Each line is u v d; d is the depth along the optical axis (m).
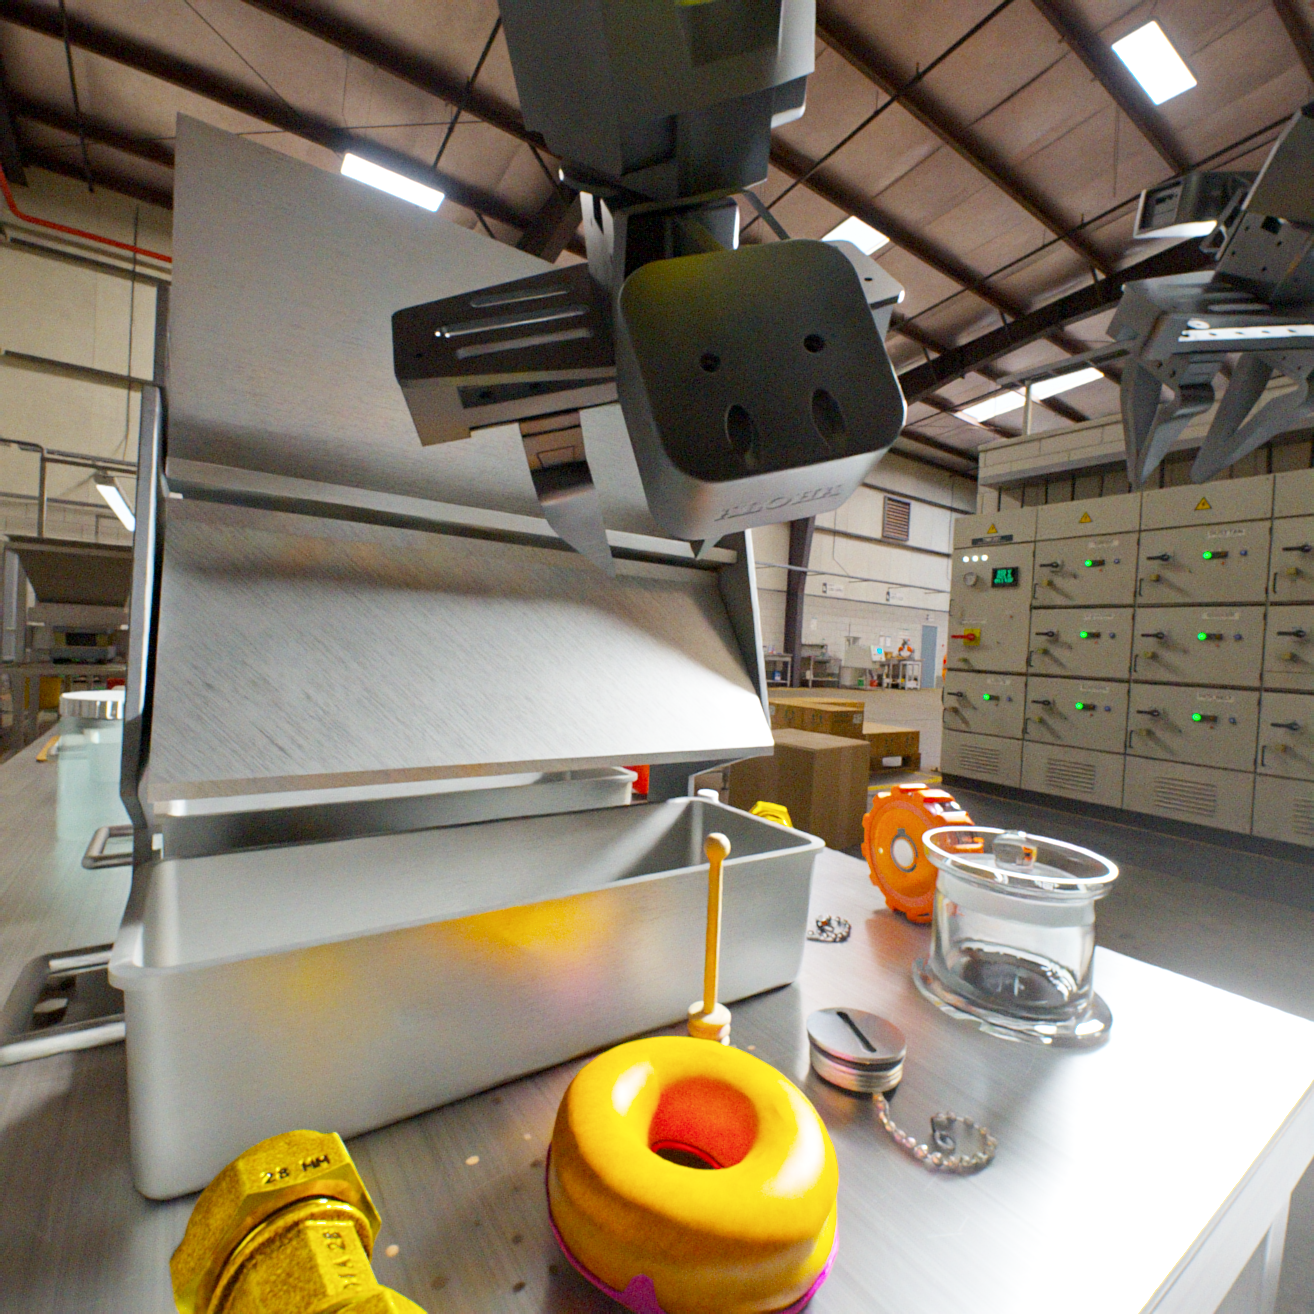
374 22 7.392
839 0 7.226
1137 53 6.958
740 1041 0.336
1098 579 4.175
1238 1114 0.299
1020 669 4.549
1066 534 4.336
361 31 7.526
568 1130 0.219
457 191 9.913
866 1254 0.220
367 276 0.326
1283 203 0.311
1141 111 8.658
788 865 0.381
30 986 0.249
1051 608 4.487
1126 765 4.020
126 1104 0.271
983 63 7.919
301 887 0.347
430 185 8.729
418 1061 0.268
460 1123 0.270
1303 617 3.396
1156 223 0.396
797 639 17.643
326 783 0.283
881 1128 0.280
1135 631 4.003
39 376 9.289
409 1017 0.264
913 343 14.209
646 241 0.150
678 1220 0.189
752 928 0.369
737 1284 0.185
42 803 0.696
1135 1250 0.226
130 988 0.211
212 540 0.307
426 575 0.359
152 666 0.308
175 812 0.482
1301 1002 1.946
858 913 0.510
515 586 0.387
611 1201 0.194
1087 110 8.615
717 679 0.438
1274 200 0.313
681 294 0.121
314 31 7.328
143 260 9.883
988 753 4.713
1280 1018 0.386
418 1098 0.269
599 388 0.198
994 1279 0.213
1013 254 11.363
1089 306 12.106
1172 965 2.152
